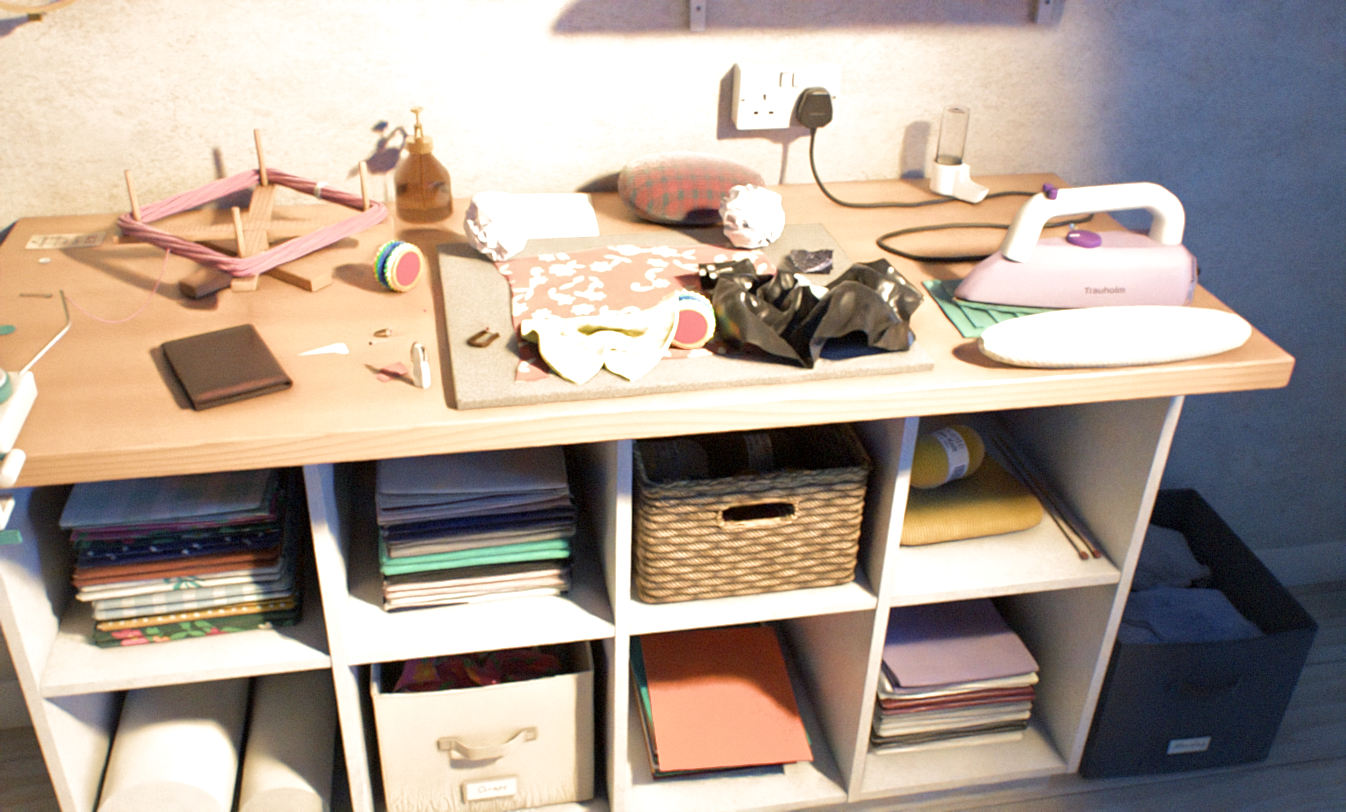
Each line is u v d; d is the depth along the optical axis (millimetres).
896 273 1426
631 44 1691
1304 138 1970
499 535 1593
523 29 1654
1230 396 2221
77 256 1551
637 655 2034
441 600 1638
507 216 1498
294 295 1473
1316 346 2198
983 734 1958
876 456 1645
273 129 1660
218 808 1691
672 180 1645
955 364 1370
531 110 1713
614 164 1776
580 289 1477
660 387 1291
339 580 1549
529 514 1585
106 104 1604
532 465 1578
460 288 1472
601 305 1442
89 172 1644
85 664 1532
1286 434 2294
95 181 1651
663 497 1560
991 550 1780
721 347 1360
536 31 1658
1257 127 1944
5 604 1425
